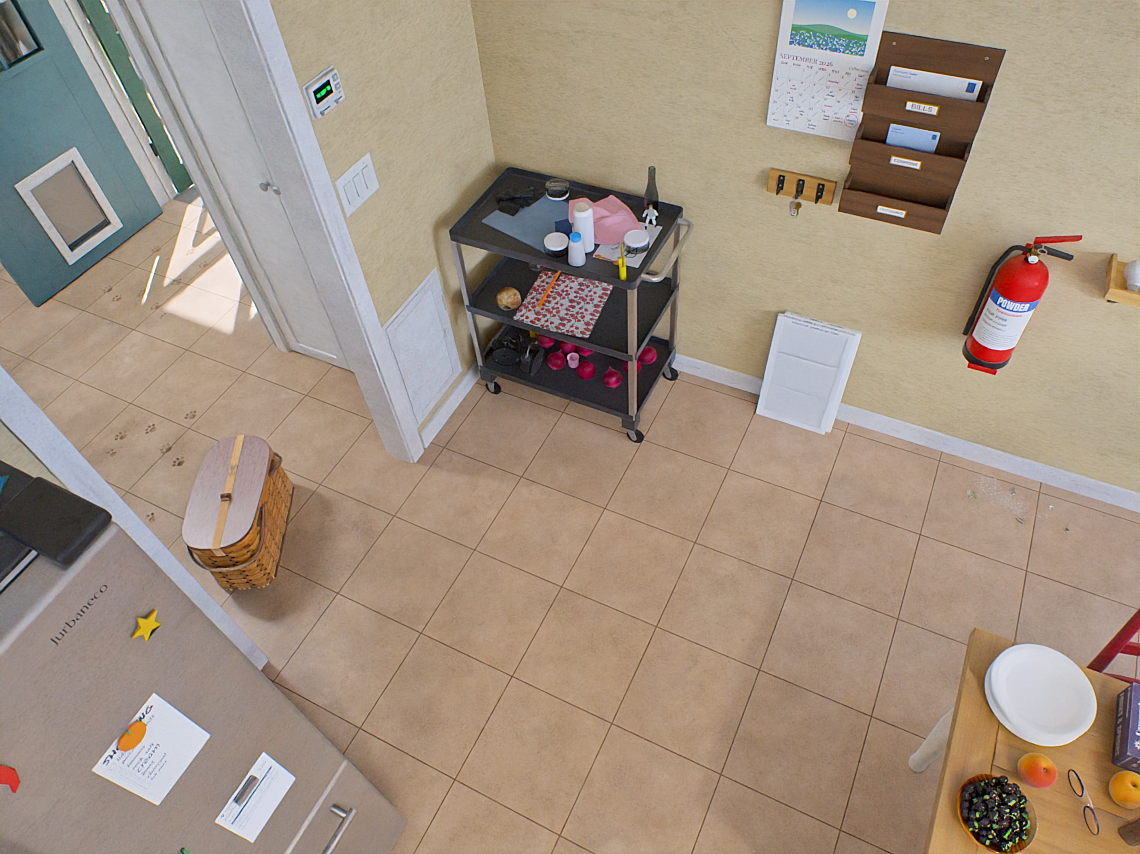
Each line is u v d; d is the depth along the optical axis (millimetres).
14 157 3701
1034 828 1574
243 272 3358
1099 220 2213
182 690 1229
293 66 2033
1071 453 2858
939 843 1595
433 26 2490
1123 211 2164
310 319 3443
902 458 3120
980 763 1685
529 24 2583
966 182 2310
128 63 4069
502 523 3052
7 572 978
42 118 3752
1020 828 1581
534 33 2600
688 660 2661
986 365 2545
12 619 933
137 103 4192
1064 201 2219
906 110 2162
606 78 2603
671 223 2782
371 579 2935
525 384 3259
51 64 3702
